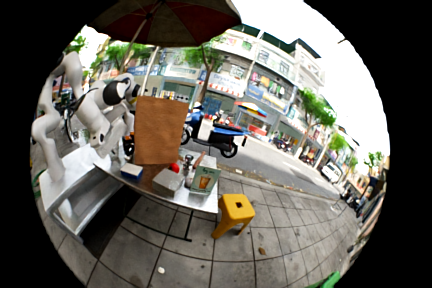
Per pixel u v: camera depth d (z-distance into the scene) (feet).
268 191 5.276
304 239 2.274
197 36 2.715
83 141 3.186
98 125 0.699
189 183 1.508
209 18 1.386
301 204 4.742
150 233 1.893
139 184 1.235
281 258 1.697
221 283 1.117
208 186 1.443
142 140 1.404
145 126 1.332
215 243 2.209
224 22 1.476
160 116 1.389
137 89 1.613
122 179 1.156
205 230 2.527
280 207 4.182
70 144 2.268
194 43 3.350
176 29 2.186
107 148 1.027
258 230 2.826
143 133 1.368
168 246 1.772
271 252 1.982
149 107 1.214
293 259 1.527
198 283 1.062
